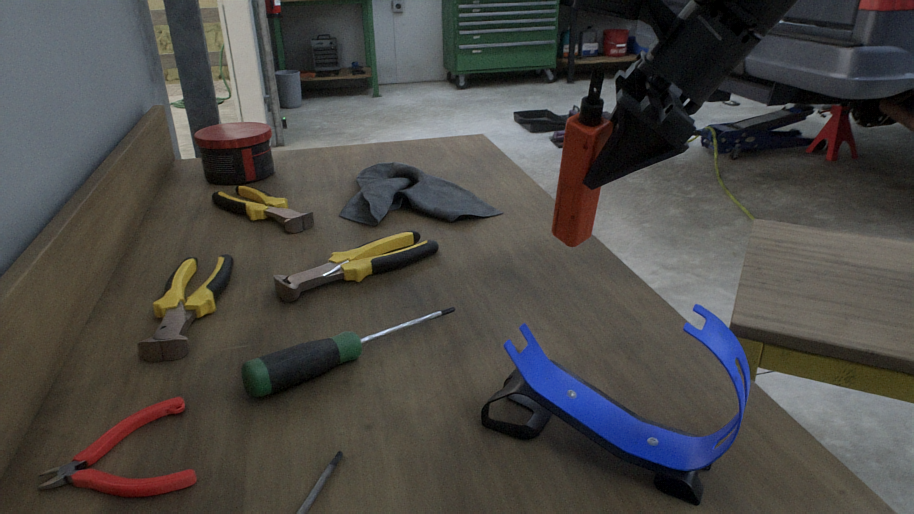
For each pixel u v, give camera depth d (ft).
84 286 2.136
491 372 1.825
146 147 3.167
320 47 19.913
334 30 20.355
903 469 5.393
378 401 1.718
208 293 2.169
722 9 1.436
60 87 2.435
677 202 11.089
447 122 16.580
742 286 2.336
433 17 20.905
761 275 2.410
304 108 18.436
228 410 1.697
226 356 1.926
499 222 2.823
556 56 20.625
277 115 14.609
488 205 3.002
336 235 2.732
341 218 2.905
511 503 1.392
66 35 2.567
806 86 8.833
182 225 2.870
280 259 2.529
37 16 2.301
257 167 3.370
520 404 1.689
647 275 8.661
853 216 10.360
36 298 1.775
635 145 1.581
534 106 18.040
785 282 2.356
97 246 2.306
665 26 1.526
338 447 1.561
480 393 1.739
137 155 2.985
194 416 1.678
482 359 1.883
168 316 2.045
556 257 2.492
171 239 2.731
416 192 2.961
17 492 1.452
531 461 1.505
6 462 1.515
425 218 2.884
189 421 1.660
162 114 3.609
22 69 2.122
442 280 2.339
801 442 1.543
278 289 2.234
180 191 3.286
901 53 8.049
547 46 20.370
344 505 1.397
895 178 11.965
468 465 1.498
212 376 1.836
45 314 1.819
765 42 9.469
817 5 8.720
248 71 13.854
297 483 1.458
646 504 1.382
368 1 18.514
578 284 2.289
